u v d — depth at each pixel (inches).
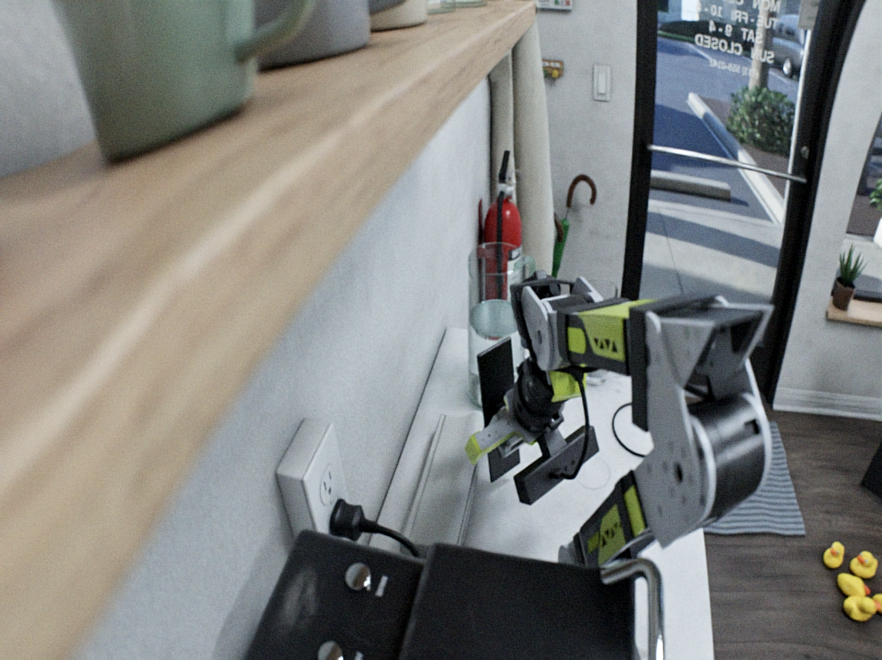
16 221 4.62
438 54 9.22
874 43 56.83
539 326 20.20
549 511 29.43
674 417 11.14
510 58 54.57
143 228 3.72
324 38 9.97
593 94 73.51
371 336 27.34
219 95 6.31
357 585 14.21
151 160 5.62
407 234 32.13
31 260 3.59
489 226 55.03
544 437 24.34
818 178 67.15
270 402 17.76
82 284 3.06
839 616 53.75
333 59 10.14
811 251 72.28
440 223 39.98
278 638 12.96
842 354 77.73
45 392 2.10
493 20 15.42
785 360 82.28
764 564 62.07
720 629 56.34
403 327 32.69
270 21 9.64
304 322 19.97
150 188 4.61
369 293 26.63
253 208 3.83
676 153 73.68
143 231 3.67
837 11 58.28
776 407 85.73
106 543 2.34
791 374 83.01
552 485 23.84
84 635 2.16
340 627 13.34
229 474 15.32
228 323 3.60
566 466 24.26
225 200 3.92
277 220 4.17
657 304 12.47
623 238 82.37
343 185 5.40
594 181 79.66
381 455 30.08
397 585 14.39
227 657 14.81
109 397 2.40
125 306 2.72
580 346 16.39
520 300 22.32
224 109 6.48
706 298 12.47
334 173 5.16
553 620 12.23
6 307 2.90
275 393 18.08
